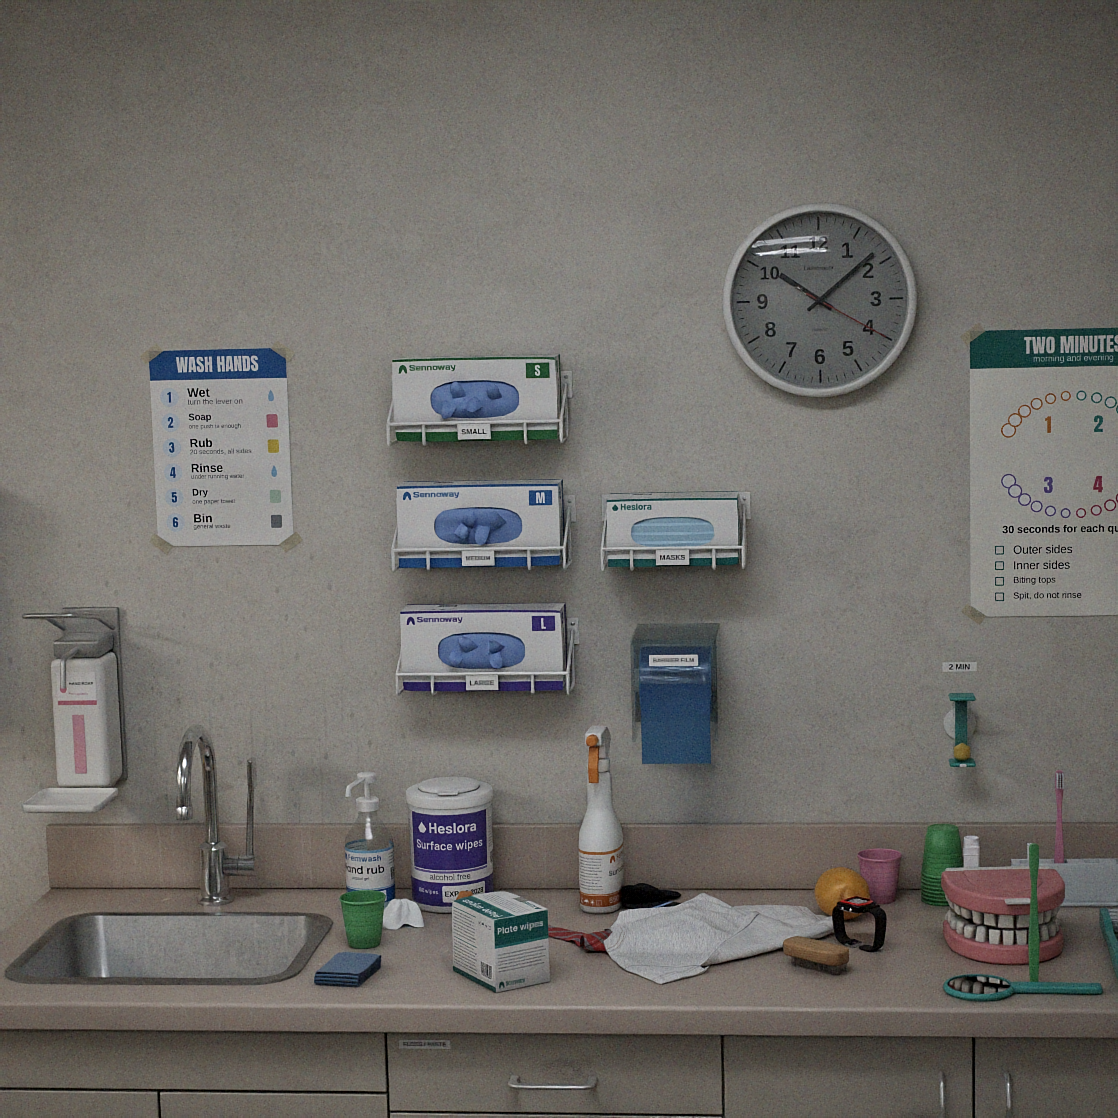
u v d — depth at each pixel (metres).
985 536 3.403
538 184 3.402
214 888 3.487
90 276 3.489
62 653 3.481
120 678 3.557
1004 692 3.433
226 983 3.099
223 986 3.095
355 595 3.513
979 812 3.461
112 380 3.507
